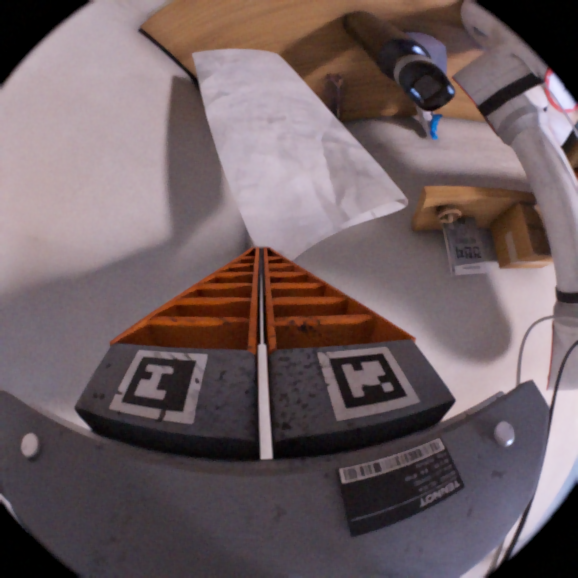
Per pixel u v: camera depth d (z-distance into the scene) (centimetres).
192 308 7.3
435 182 34.5
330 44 21.1
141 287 23.9
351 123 42.5
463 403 28.4
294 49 23.0
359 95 33.7
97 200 17.3
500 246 24.9
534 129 7.8
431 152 34.9
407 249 36.2
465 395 28.6
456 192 21.9
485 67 7.8
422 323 34.0
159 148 25.1
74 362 14.4
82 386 14.6
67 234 14.3
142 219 23.9
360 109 38.0
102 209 18.1
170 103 25.0
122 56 12.2
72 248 15.0
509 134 12.4
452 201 23.4
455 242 27.3
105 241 19.0
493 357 27.2
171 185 28.3
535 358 22.1
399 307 35.9
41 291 11.7
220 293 8.6
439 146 34.1
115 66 12.3
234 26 16.6
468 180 31.4
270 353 5.1
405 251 36.3
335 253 41.2
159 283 26.7
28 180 8.4
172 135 27.0
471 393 28.1
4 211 6.6
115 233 20.2
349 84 30.9
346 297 7.7
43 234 11.5
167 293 28.0
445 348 31.7
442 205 25.0
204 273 35.7
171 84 23.8
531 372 22.1
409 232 36.3
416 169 36.2
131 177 21.4
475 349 29.2
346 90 32.8
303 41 20.9
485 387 27.0
